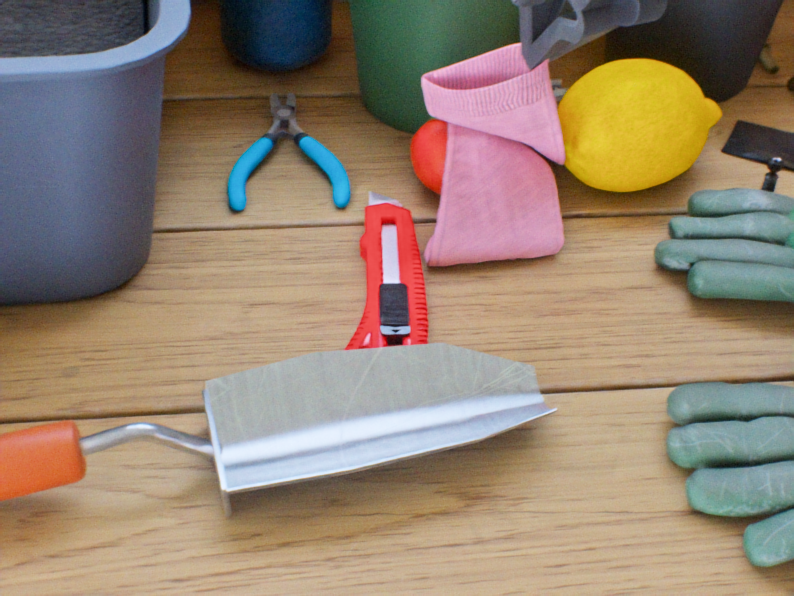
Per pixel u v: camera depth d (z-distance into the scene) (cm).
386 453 52.4
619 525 51.4
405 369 55.5
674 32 74.8
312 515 51.1
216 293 61.9
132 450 53.4
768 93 80.5
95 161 54.2
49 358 57.7
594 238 67.1
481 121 63.3
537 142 65.8
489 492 52.5
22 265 58.0
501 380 55.9
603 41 85.1
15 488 48.4
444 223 63.7
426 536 50.5
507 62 62.4
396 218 65.7
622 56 78.6
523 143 68.0
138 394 56.1
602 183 68.1
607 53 80.6
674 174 68.5
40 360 57.5
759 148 74.6
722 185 71.8
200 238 65.4
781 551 48.9
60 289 59.6
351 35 84.0
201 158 71.4
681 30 74.5
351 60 81.3
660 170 67.5
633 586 49.0
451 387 55.6
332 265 64.2
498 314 61.7
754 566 50.1
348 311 61.3
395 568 49.1
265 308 61.2
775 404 54.3
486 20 68.3
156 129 56.6
